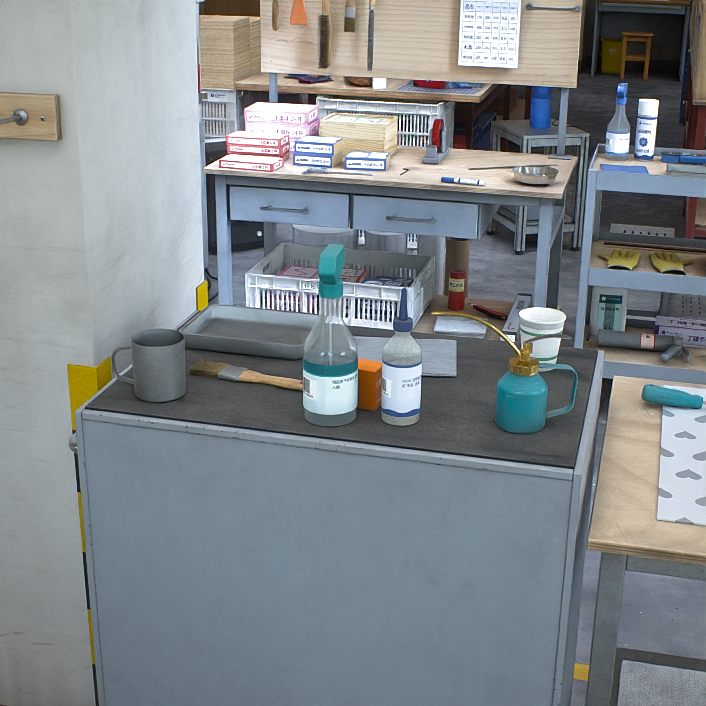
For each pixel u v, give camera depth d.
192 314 2.162
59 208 1.901
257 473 1.710
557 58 4.128
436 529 1.668
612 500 1.717
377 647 1.762
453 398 1.805
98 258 1.957
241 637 1.819
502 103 8.347
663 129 9.052
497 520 1.639
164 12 2.107
